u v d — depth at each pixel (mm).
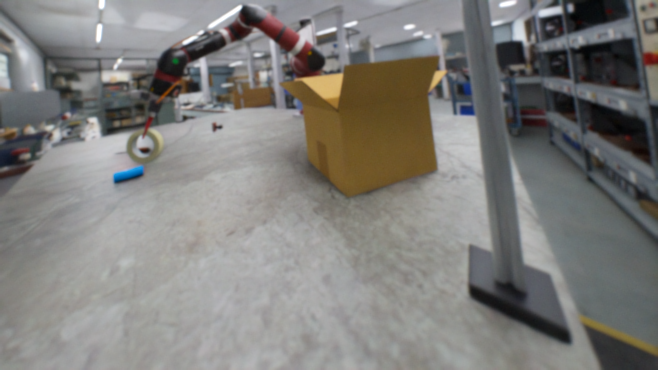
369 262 227
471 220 271
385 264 223
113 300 213
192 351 164
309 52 944
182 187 456
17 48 2069
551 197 1428
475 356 144
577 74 1578
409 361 145
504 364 138
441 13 4316
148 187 474
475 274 190
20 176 989
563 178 1629
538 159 1976
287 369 148
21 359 168
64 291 228
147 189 464
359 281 207
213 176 498
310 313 183
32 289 234
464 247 232
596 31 1227
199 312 193
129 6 2457
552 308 157
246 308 193
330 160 405
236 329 177
